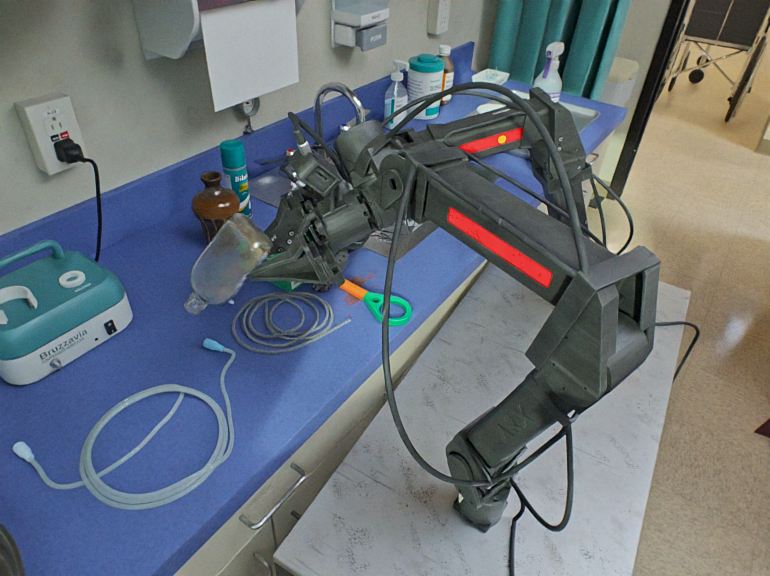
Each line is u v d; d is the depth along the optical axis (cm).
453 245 110.1
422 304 95.2
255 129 127.4
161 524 62.6
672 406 194.1
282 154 126.9
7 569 57.9
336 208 60.5
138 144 104.0
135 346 84.5
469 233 51.1
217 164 119.3
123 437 71.5
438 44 180.1
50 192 93.8
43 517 62.7
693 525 159.2
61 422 72.9
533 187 131.1
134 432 72.2
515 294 109.4
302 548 67.9
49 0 82.5
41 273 82.3
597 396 43.8
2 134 84.3
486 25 203.1
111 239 104.8
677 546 154.0
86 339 81.0
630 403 88.3
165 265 101.0
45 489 65.4
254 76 101.6
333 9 131.9
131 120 100.9
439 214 53.3
